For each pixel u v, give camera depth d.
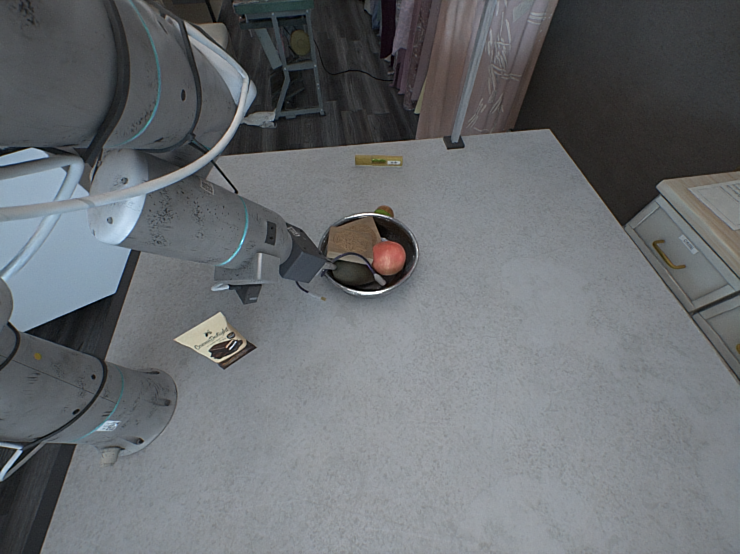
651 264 0.895
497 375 0.597
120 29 0.143
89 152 0.162
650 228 0.883
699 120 1.058
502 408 0.565
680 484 0.503
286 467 0.518
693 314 0.809
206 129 0.283
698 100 1.054
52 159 0.150
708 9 0.995
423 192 0.867
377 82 2.780
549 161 0.936
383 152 0.963
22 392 0.336
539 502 0.491
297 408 0.567
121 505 0.491
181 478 0.510
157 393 0.544
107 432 0.463
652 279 0.711
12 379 0.326
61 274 1.255
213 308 0.677
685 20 1.061
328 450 0.531
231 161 0.943
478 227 0.797
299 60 2.900
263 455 0.527
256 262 0.374
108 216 0.261
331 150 0.969
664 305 0.676
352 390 0.583
